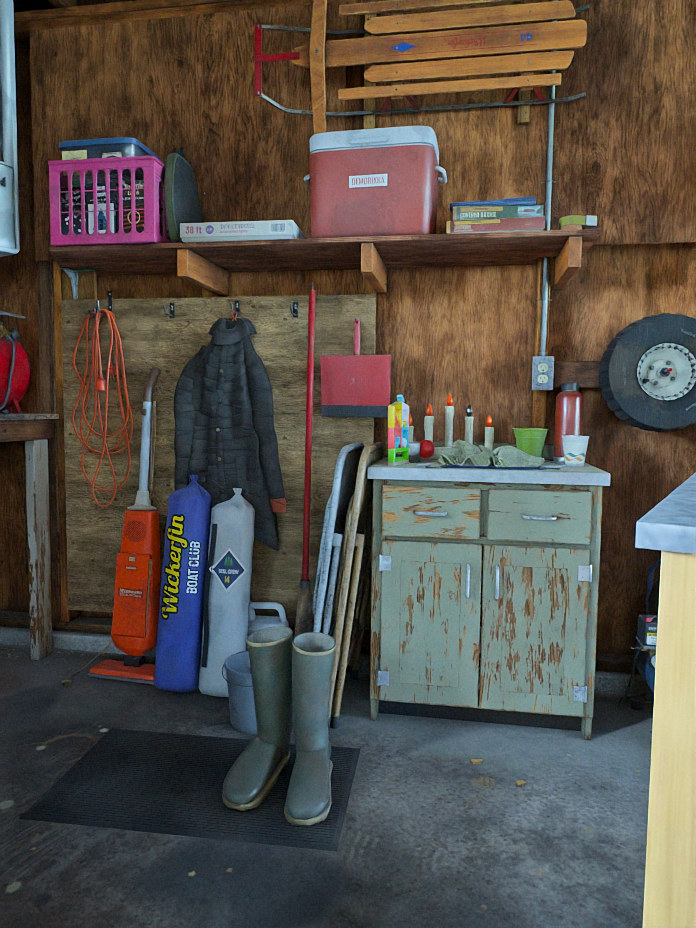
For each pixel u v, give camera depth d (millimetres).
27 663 2561
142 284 2666
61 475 2696
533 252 2218
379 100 2359
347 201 2117
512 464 2010
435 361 2492
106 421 2556
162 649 2246
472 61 2133
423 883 1399
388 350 2519
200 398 2444
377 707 2144
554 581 1954
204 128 2474
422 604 2027
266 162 2444
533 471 1938
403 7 2152
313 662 1674
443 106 2290
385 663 2062
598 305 2379
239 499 2344
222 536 2252
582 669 1961
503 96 2287
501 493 1962
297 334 2463
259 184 2455
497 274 2430
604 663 2385
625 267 2354
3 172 2307
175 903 1335
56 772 1805
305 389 2474
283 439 2503
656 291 2342
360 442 2294
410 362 2508
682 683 472
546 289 2291
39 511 2563
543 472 1933
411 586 2029
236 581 2232
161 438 2586
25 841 1519
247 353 2395
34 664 2552
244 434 2408
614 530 2429
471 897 1360
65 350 2627
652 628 1919
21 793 1706
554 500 1937
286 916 1304
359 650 2428
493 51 2120
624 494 2413
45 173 2596
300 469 2501
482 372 2466
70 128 2564
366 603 2411
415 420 2522
